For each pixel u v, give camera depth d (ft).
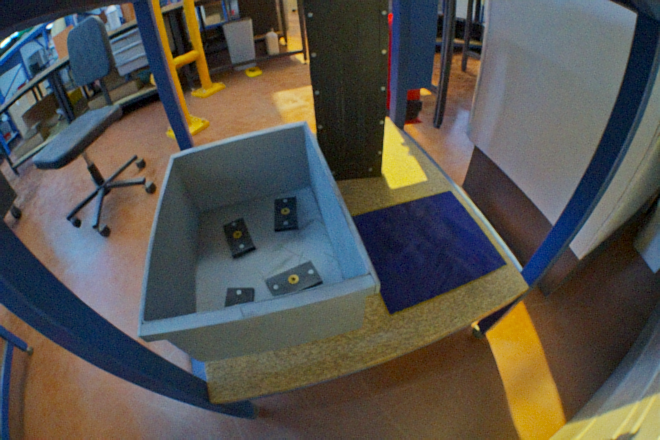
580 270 2.442
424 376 2.081
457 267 1.655
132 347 0.772
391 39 2.465
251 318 0.966
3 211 3.390
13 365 1.862
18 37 3.574
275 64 7.913
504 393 1.835
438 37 8.220
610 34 0.865
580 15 1.030
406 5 1.909
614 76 1.012
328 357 1.366
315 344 1.419
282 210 2.008
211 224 2.034
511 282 1.536
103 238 3.417
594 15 0.908
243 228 1.930
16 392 1.608
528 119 2.081
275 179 2.101
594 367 1.704
